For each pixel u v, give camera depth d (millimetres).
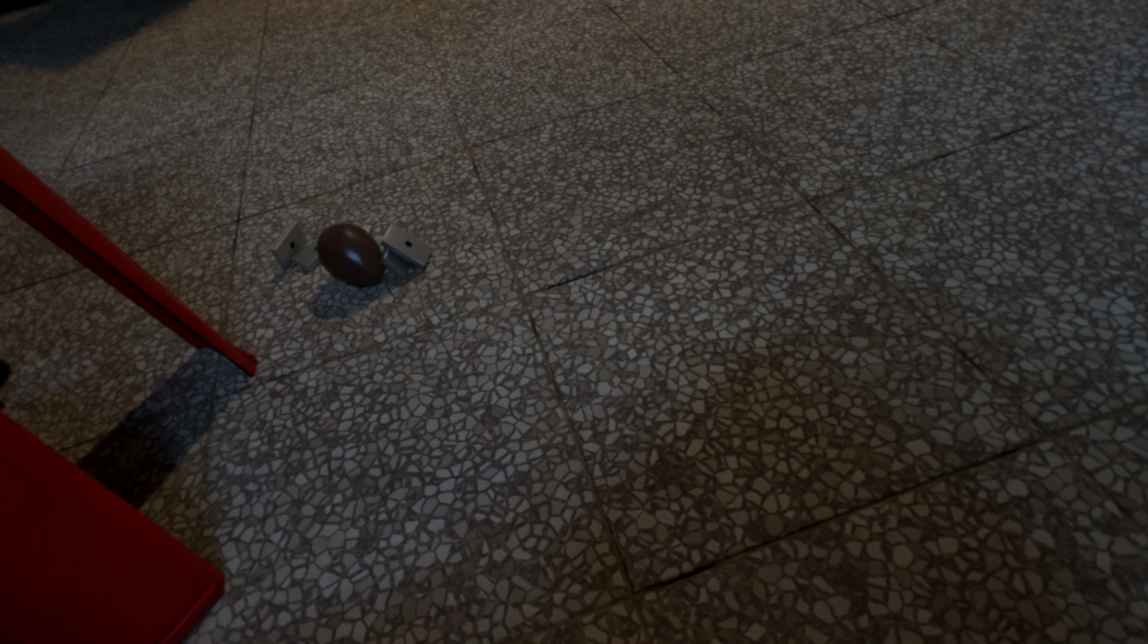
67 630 372
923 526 399
